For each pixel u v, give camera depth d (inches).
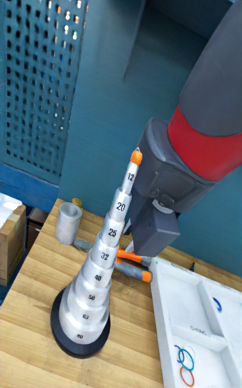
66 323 10.41
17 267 43.25
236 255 21.97
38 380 9.30
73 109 16.41
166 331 12.49
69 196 20.45
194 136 6.87
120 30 13.69
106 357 11.20
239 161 6.90
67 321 10.28
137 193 12.08
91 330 10.30
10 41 17.08
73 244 16.69
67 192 20.24
